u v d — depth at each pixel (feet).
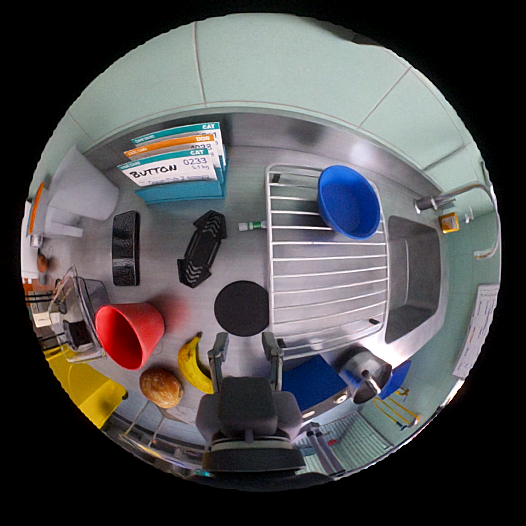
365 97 0.394
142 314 0.545
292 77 0.391
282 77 0.397
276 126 0.700
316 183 0.909
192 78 0.350
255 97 0.537
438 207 1.187
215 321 0.768
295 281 0.835
